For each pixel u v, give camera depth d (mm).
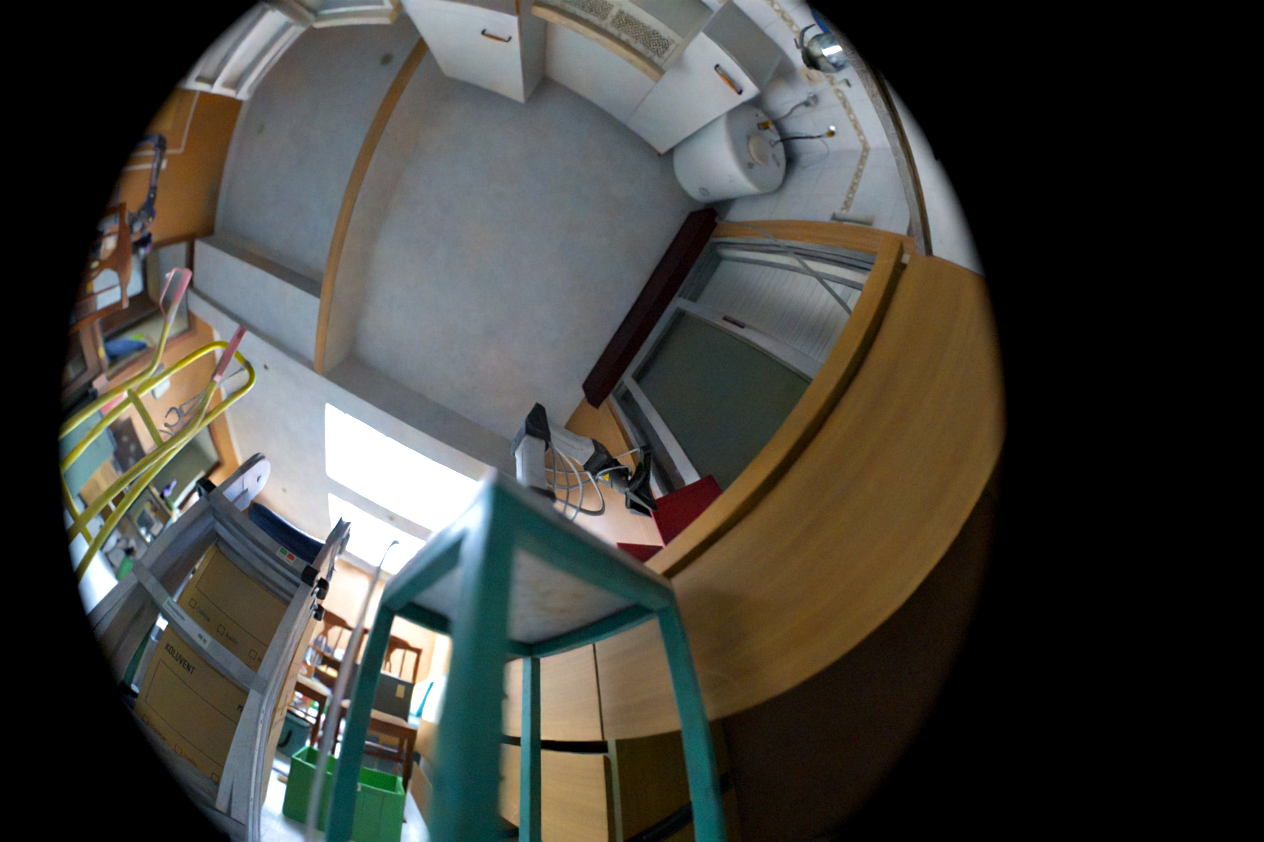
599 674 350
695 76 369
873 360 124
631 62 404
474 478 1982
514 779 328
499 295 1670
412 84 643
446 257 1517
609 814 156
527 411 2148
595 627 349
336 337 1507
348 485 2690
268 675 215
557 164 1197
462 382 2012
